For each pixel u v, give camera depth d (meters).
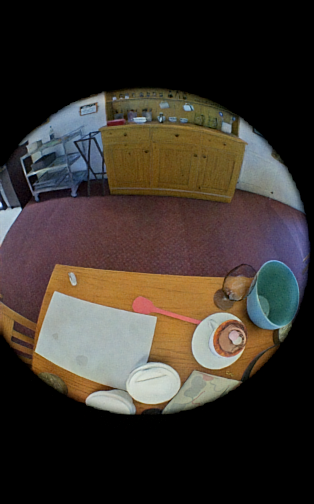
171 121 1.356
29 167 1.870
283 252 1.363
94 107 1.282
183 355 0.321
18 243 1.548
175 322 0.373
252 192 2.058
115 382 0.279
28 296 1.160
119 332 0.361
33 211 1.901
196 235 1.523
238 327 0.279
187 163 1.524
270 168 1.537
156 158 1.518
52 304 0.400
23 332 0.944
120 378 0.287
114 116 1.322
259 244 1.441
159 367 0.210
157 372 0.208
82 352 0.324
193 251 1.413
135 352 0.330
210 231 1.552
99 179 2.243
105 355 0.324
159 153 1.474
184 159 1.491
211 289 0.421
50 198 2.049
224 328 0.283
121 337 0.353
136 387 0.187
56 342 0.333
